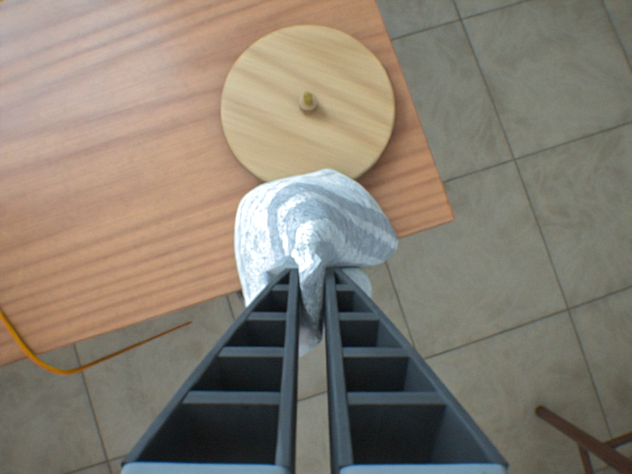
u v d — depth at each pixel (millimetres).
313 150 364
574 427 950
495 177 1150
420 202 376
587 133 1160
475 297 1123
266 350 96
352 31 390
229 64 387
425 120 1163
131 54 388
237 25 390
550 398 1100
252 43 389
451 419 81
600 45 1182
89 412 1099
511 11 1190
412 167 379
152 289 370
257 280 199
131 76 386
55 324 367
